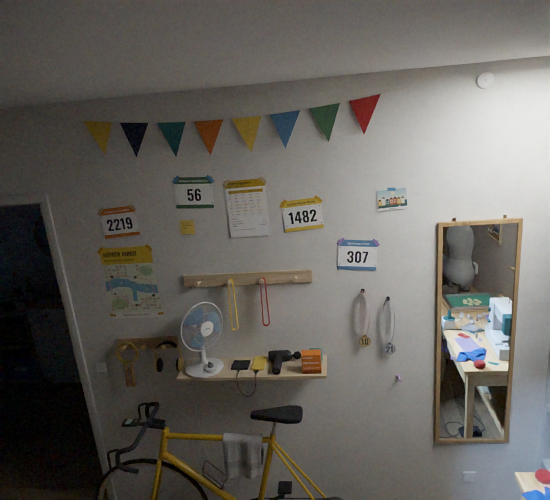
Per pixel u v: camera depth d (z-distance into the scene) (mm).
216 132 2355
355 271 2509
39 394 4707
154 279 2647
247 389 2798
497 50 1636
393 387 2691
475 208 2345
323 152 2343
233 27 796
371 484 2907
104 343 2808
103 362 2849
